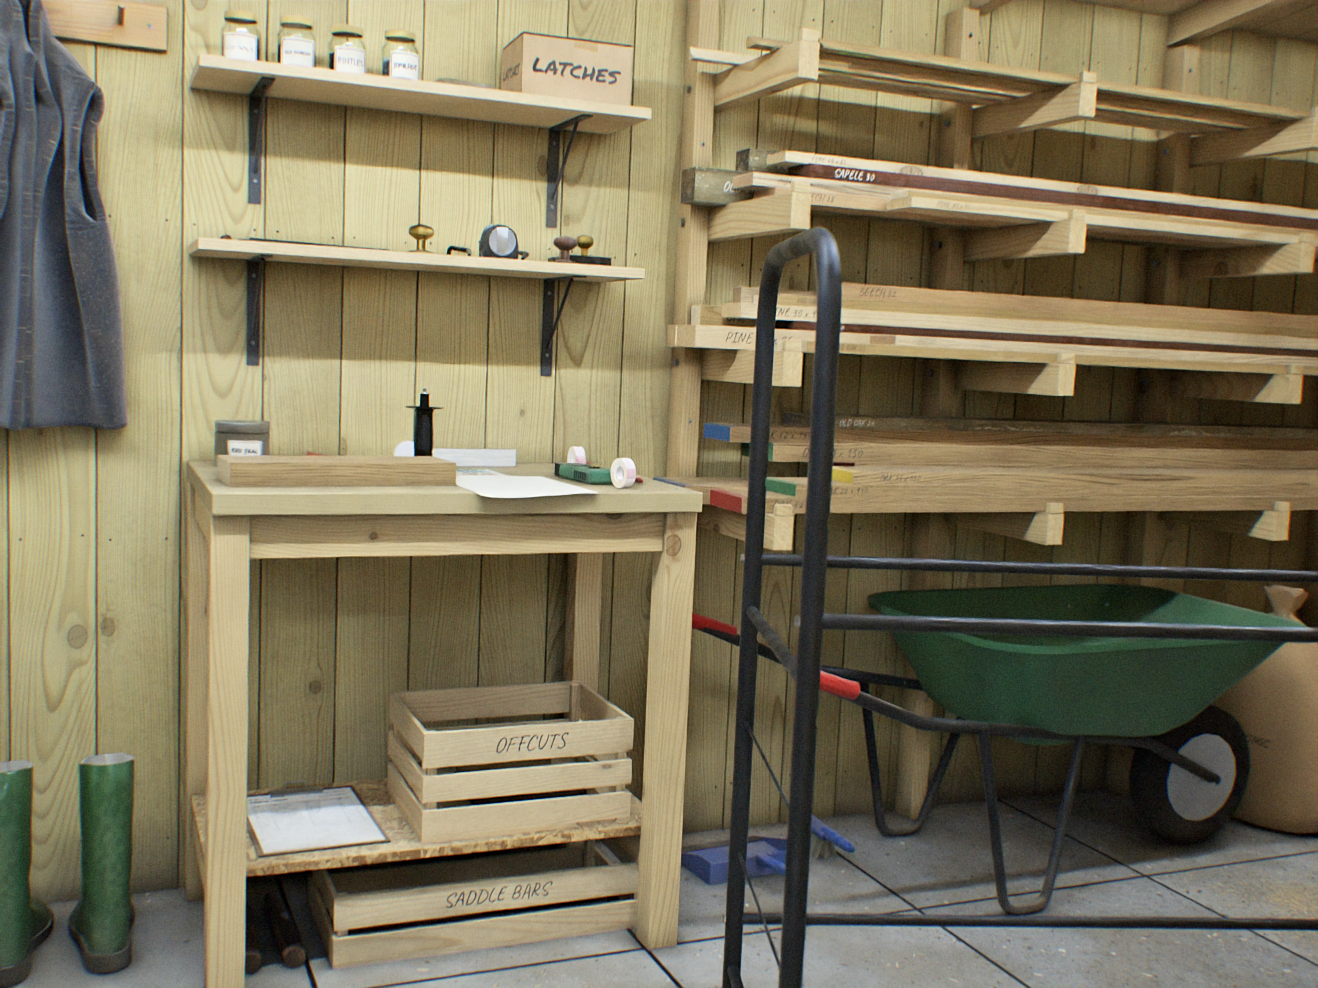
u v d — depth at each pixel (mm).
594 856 2844
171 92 2505
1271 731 3266
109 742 2596
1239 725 3206
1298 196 3621
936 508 2798
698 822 3124
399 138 2677
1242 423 3637
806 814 1633
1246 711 3323
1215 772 3166
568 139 2813
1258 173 3557
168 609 2610
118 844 2296
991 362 3047
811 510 1594
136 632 2592
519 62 2573
